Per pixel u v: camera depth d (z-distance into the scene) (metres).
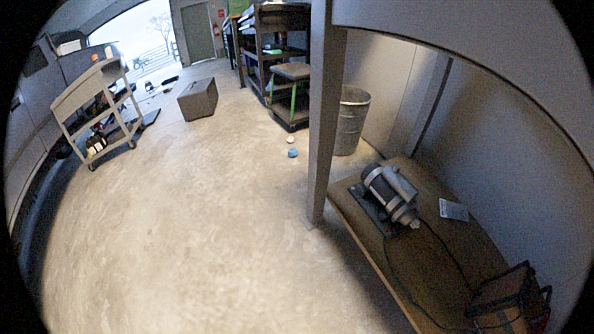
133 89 3.194
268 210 0.777
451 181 0.626
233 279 0.556
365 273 0.578
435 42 0.101
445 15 0.076
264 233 0.699
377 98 0.899
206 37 3.912
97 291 0.330
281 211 0.775
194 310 0.446
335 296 0.524
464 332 0.223
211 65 3.489
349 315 0.471
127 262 0.508
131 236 0.609
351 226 0.512
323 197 0.593
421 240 0.462
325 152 0.436
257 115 1.394
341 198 0.585
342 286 0.549
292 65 1.066
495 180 0.414
